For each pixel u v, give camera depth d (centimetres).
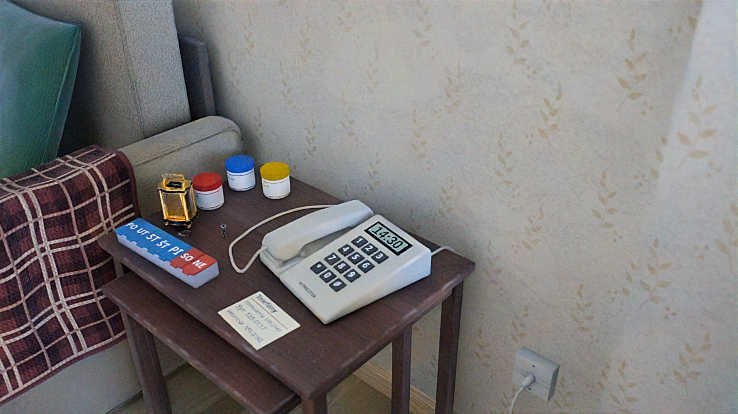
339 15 113.9
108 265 121.2
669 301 79.4
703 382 80.8
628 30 81.6
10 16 135.1
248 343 91.0
